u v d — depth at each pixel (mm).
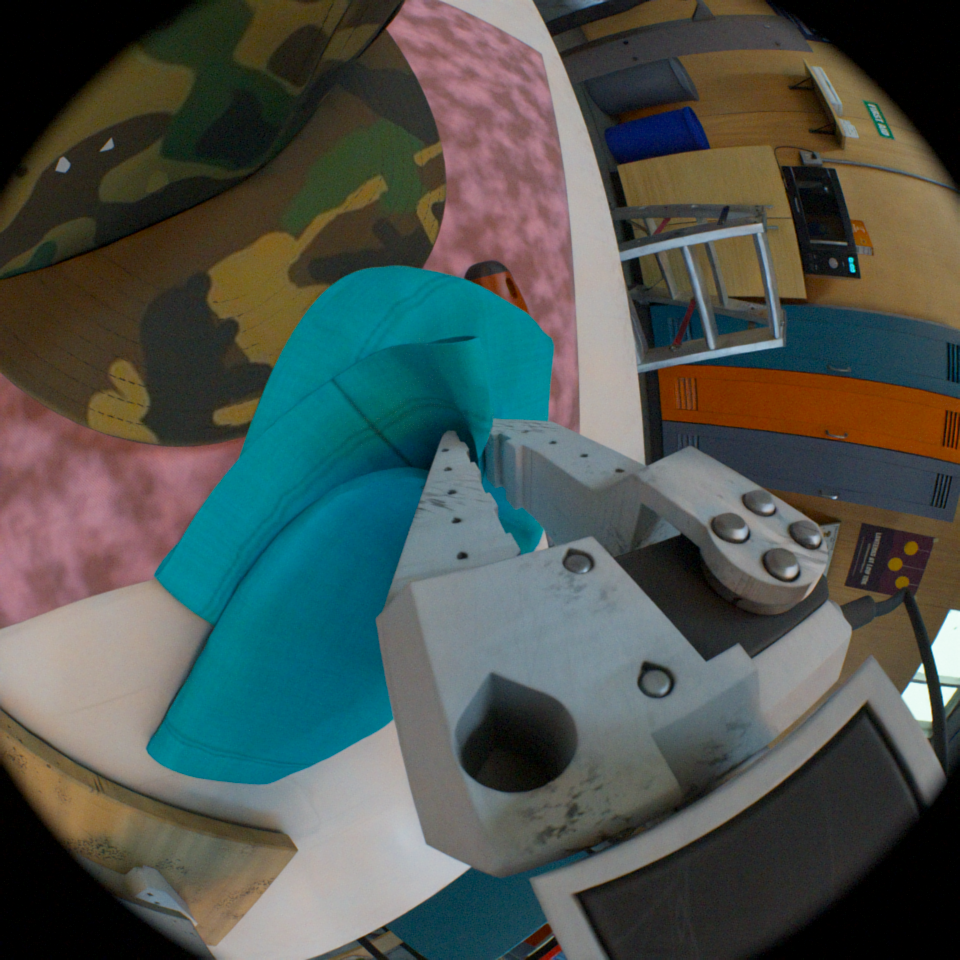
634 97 1298
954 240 503
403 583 61
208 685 94
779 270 1211
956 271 595
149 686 91
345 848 152
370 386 112
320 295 112
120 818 58
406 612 50
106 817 53
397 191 120
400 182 119
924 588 1251
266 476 111
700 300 1029
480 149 153
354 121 95
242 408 104
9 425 52
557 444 98
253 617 103
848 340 1098
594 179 223
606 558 55
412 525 75
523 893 440
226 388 98
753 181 1083
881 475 1151
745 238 1253
